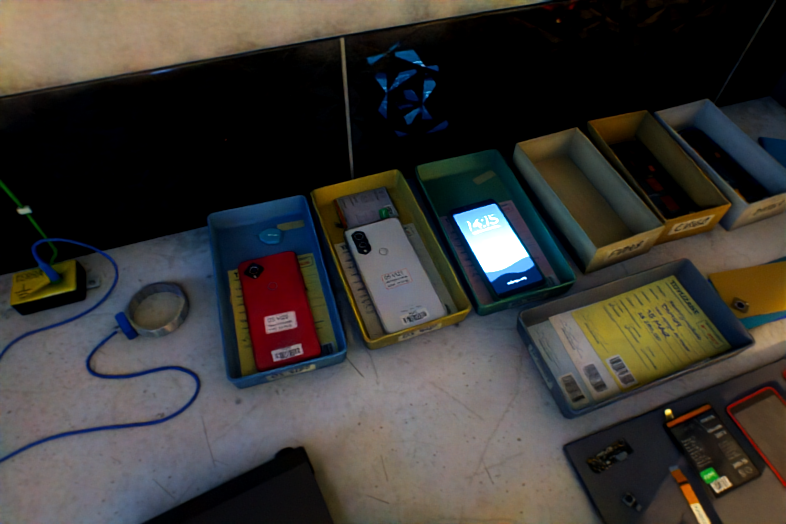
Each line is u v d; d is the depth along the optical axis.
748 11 0.706
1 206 0.567
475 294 0.597
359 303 0.618
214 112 0.564
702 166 0.704
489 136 0.733
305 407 0.549
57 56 0.473
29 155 0.531
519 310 0.621
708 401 0.551
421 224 0.674
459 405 0.553
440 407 0.552
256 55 0.530
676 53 0.725
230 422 0.538
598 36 0.655
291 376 0.568
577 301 0.613
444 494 0.502
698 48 0.731
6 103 0.485
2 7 0.430
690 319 0.612
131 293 0.625
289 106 0.589
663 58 0.724
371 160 0.696
